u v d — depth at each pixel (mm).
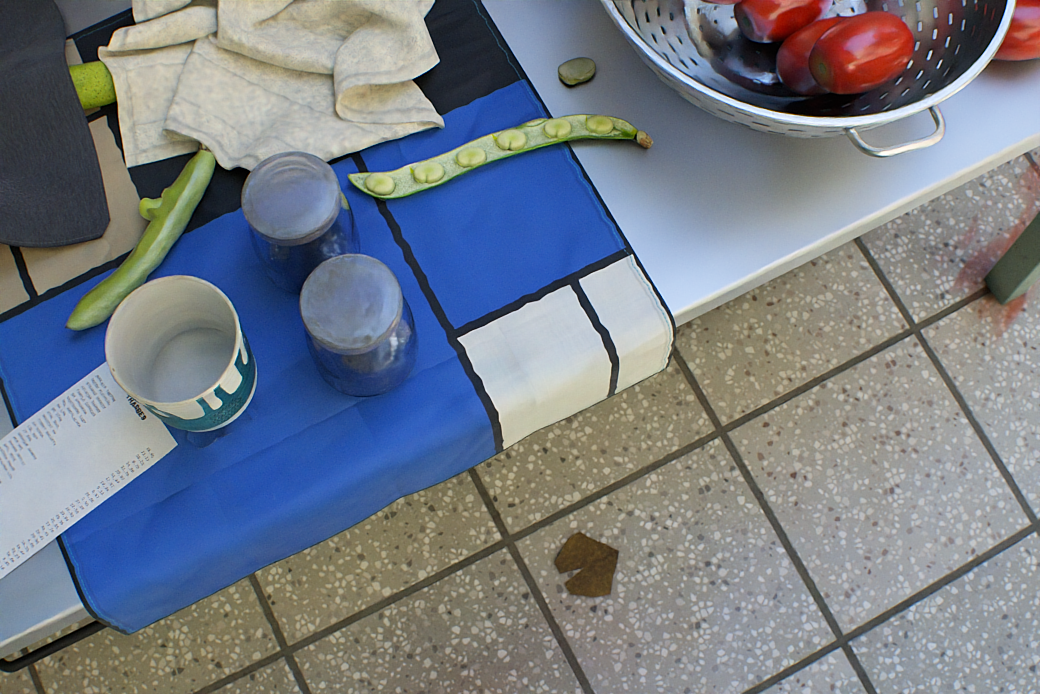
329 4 870
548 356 812
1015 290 1594
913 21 859
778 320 1638
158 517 778
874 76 779
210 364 798
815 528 1546
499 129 868
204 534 773
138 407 801
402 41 856
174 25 868
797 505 1555
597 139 867
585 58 877
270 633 1504
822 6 841
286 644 1502
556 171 858
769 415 1595
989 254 1671
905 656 1491
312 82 879
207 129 851
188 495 782
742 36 878
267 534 788
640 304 824
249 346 754
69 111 854
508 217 846
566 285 829
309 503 786
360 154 862
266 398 804
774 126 773
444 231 843
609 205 850
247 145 860
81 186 848
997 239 1678
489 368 810
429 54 855
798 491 1561
